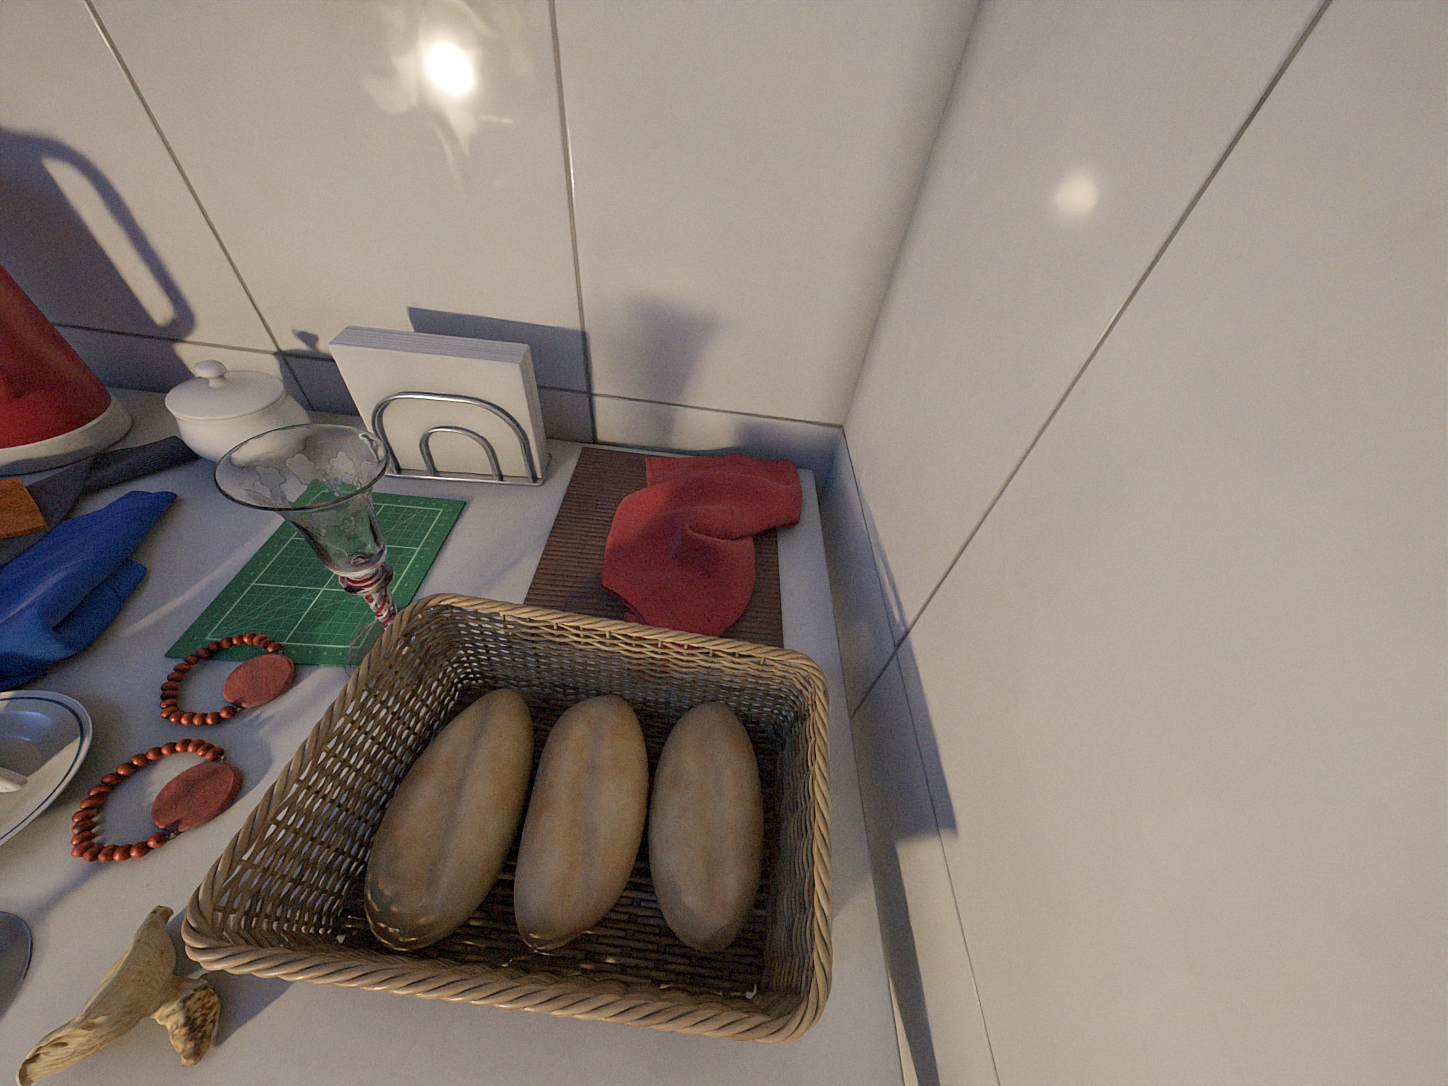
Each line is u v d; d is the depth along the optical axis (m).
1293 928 0.121
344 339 0.408
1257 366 0.141
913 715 0.328
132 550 0.382
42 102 0.365
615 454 0.559
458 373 0.426
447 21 0.338
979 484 0.277
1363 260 0.120
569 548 0.457
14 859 0.261
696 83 0.360
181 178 0.398
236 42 0.344
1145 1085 0.153
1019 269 0.259
